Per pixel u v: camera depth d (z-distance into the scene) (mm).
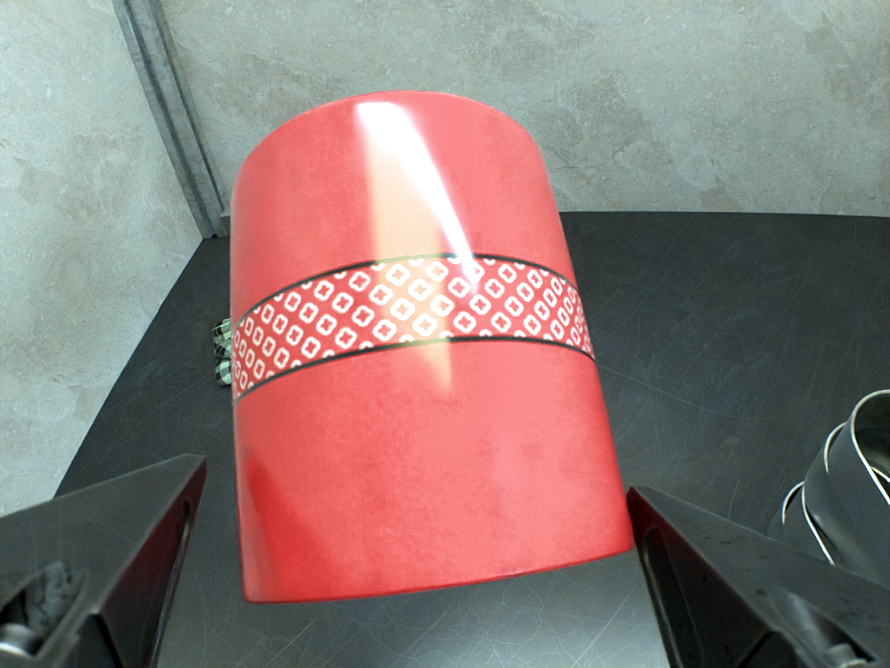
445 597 440
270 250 113
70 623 58
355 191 109
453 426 93
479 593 439
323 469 94
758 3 564
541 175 131
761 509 457
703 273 669
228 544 488
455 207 109
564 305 115
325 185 111
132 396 624
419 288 101
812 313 606
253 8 633
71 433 568
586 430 105
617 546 100
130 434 586
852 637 68
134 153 667
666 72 636
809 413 516
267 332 108
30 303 513
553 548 90
